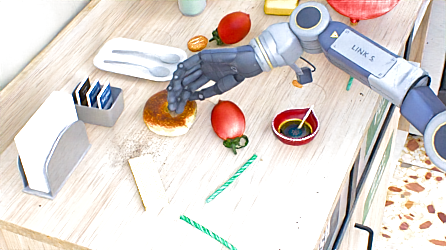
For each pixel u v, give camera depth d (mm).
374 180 1716
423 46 2195
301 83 1295
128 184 1208
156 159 1248
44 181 1175
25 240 1183
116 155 1258
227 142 1235
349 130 1282
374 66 1128
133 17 1555
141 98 1364
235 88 1376
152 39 1496
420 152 2519
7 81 1308
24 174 1192
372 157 1589
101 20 1465
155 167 1215
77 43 1404
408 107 1096
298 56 1230
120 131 1301
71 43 1385
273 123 1261
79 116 1309
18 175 1233
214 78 1268
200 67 1251
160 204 1164
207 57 1221
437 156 1065
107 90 1297
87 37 1432
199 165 1234
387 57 1127
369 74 1128
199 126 1303
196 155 1251
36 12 1337
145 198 1167
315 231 1124
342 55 1154
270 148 1257
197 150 1260
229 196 1181
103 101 1288
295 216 1147
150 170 1211
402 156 2508
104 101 1293
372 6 1383
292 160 1234
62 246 1143
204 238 1122
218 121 1233
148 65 1430
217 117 1236
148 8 1577
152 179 1196
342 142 1261
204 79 1277
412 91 1092
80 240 1128
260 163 1232
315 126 1255
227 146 1253
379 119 1581
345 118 1305
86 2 1481
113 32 1518
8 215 1170
